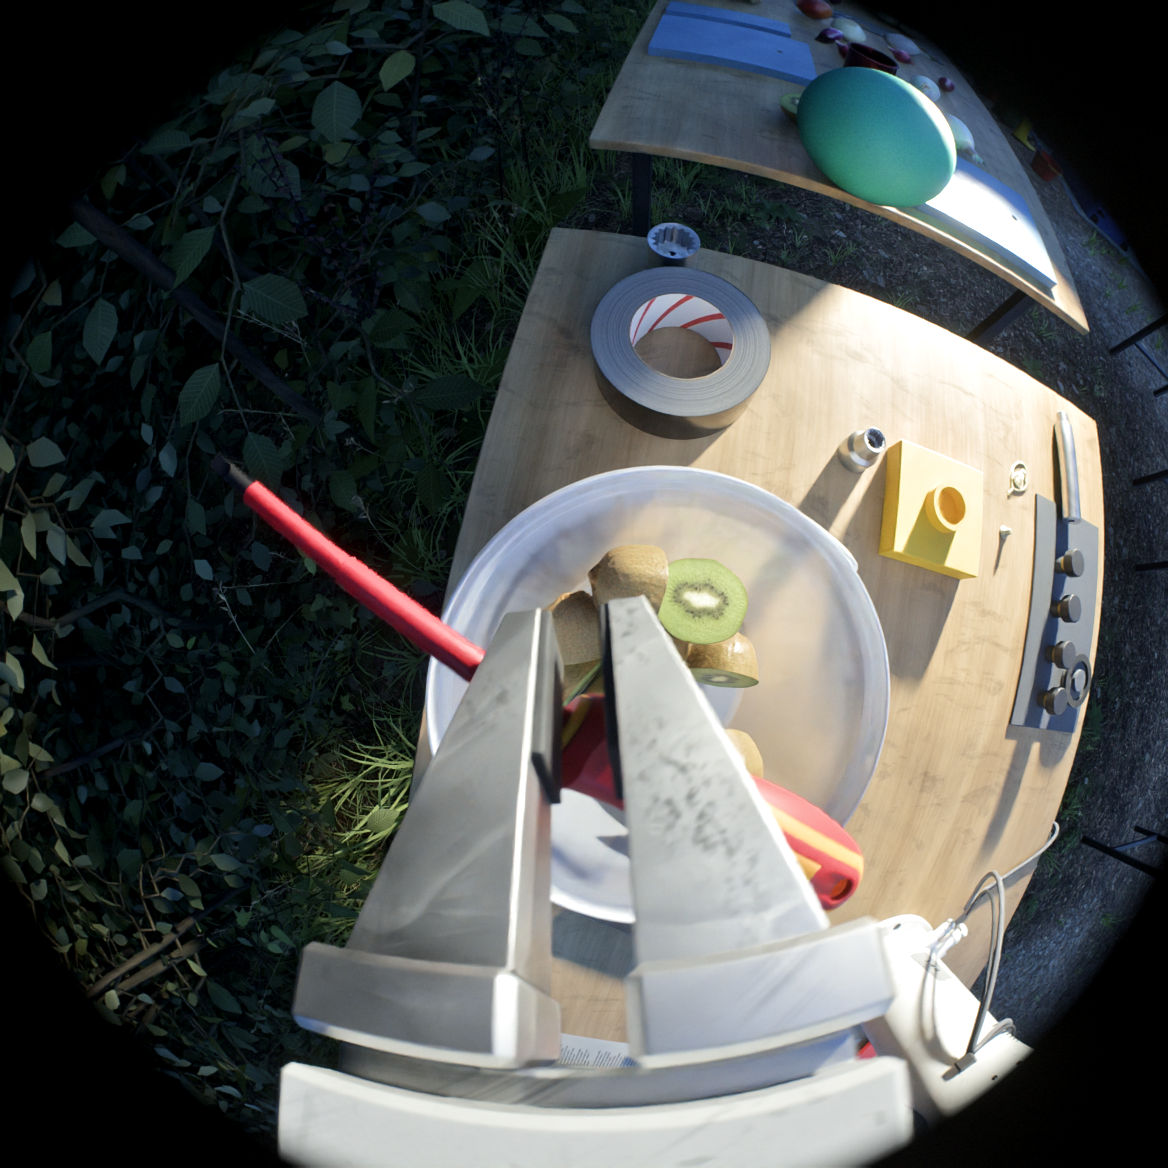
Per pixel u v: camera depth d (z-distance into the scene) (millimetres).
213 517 881
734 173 1184
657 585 281
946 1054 156
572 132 1004
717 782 59
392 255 621
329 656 1073
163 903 576
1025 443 359
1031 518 355
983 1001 165
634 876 50
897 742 358
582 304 399
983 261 376
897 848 351
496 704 76
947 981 235
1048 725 337
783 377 382
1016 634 351
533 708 76
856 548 370
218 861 494
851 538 371
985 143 374
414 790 387
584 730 93
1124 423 1016
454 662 96
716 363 387
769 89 404
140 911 628
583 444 392
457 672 97
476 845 56
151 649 702
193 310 404
